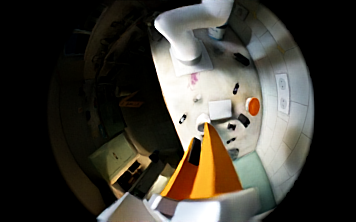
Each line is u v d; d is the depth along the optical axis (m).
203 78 0.323
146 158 2.285
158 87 1.363
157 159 1.621
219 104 0.311
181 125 0.420
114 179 0.736
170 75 0.361
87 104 0.768
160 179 0.181
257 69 0.185
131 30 0.369
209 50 0.266
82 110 0.538
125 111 1.870
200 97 0.340
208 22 0.053
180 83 0.360
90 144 0.618
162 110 1.469
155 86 1.375
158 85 1.352
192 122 0.398
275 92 0.091
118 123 1.710
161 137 1.678
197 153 0.052
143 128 1.784
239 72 0.252
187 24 0.067
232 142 0.359
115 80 1.727
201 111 0.369
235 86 0.277
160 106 1.458
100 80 1.078
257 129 0.279
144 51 0.873
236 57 0.212
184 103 0.382
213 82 0.314
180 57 0.245
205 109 0.361
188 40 0.135
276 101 0.095
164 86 0.386
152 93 1.433
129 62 1.398
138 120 1.764
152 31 0.284
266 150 0.148
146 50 0.885
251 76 0.227
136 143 2.152
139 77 1.423
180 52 0.213
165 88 0.388
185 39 0.128
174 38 0.118
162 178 0.188
